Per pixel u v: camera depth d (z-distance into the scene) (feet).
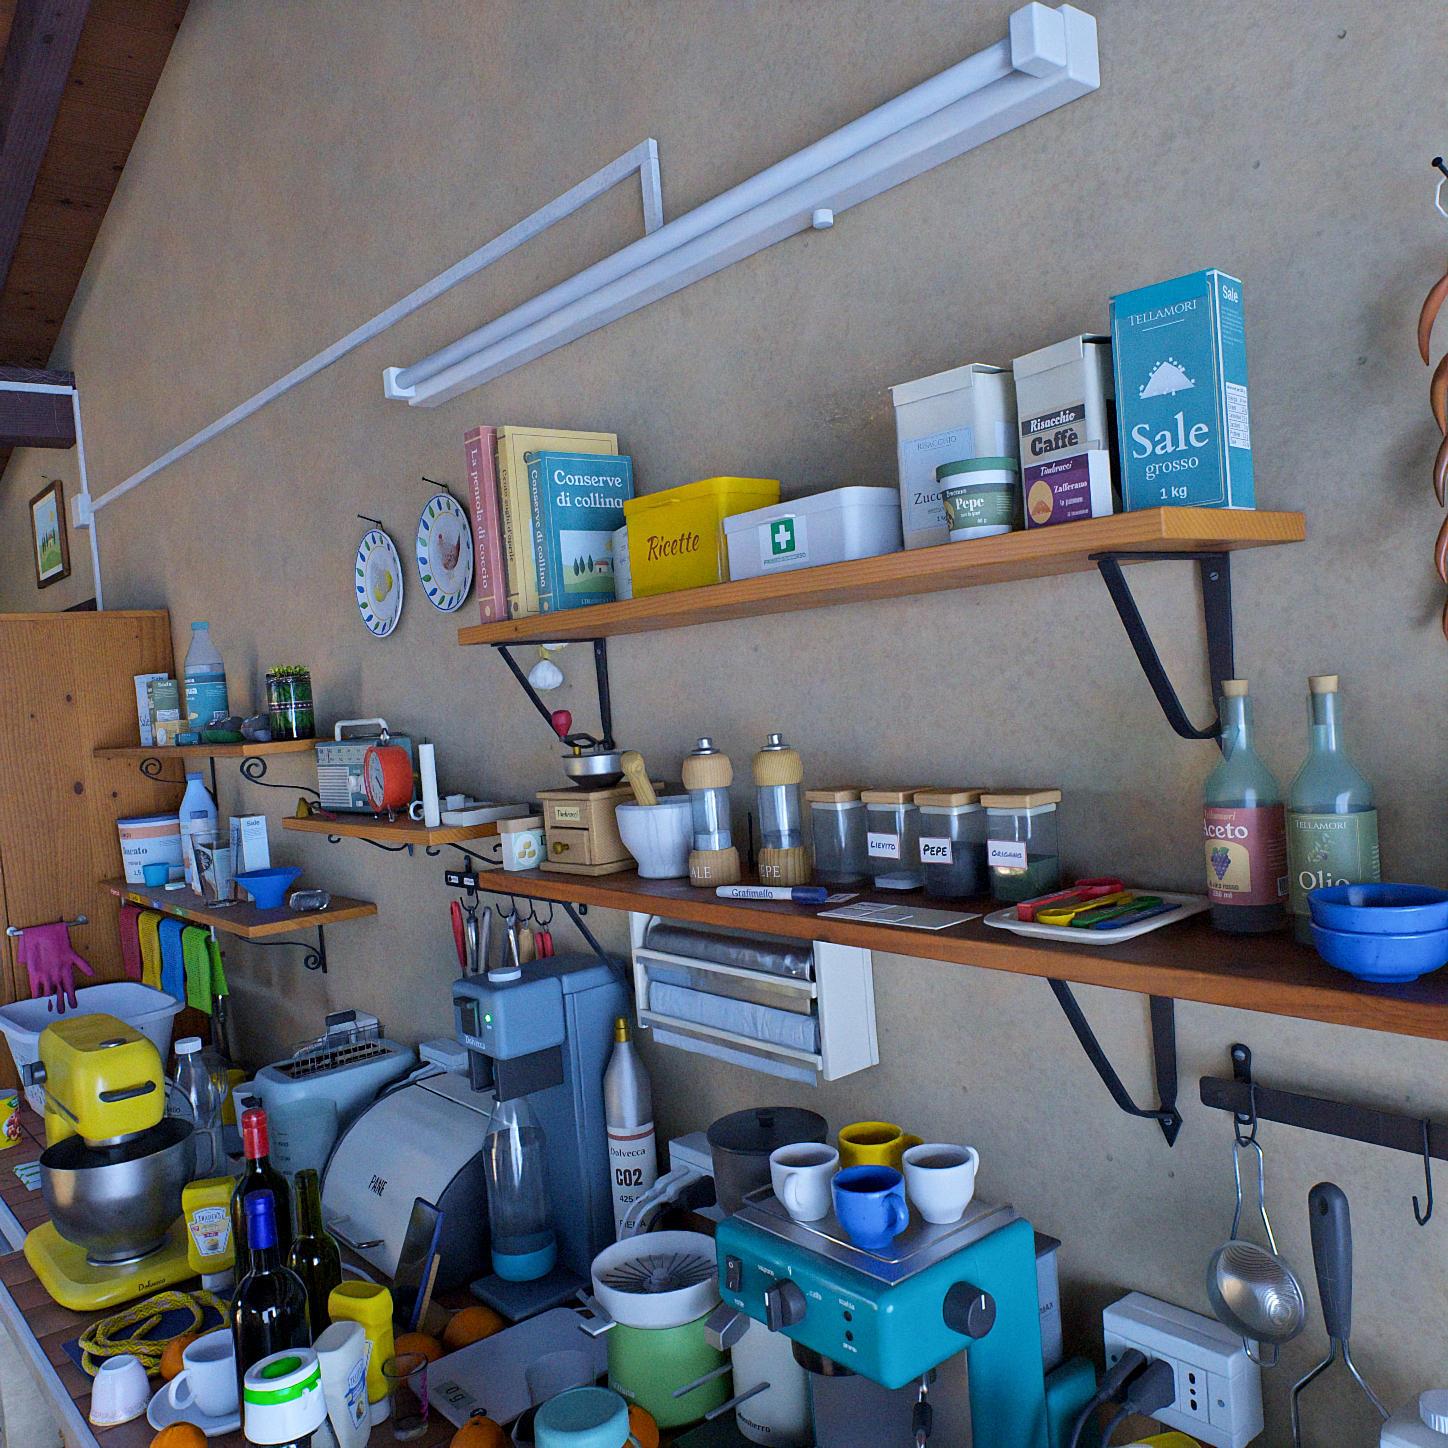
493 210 6.010
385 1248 5.689
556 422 5.751
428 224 6.513
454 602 6.549
